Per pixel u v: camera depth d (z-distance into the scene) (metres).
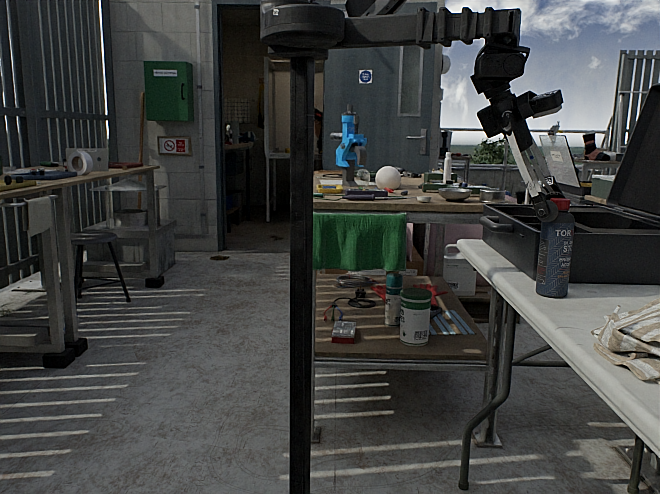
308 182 1.119
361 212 1.770
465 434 1.631
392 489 1.664
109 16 4.512
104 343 2.756
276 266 4.386
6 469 1.729
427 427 2.018
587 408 2.180
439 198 1.889
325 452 1.850
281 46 1.020
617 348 0.731
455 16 0.906
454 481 1.707
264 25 0.934
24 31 3.362
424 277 2.924
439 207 1.742
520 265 1.227
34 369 2.447
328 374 2.446
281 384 2.342
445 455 1.844
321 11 0.878
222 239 4.884
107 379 2.361
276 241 5.376
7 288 3.666
